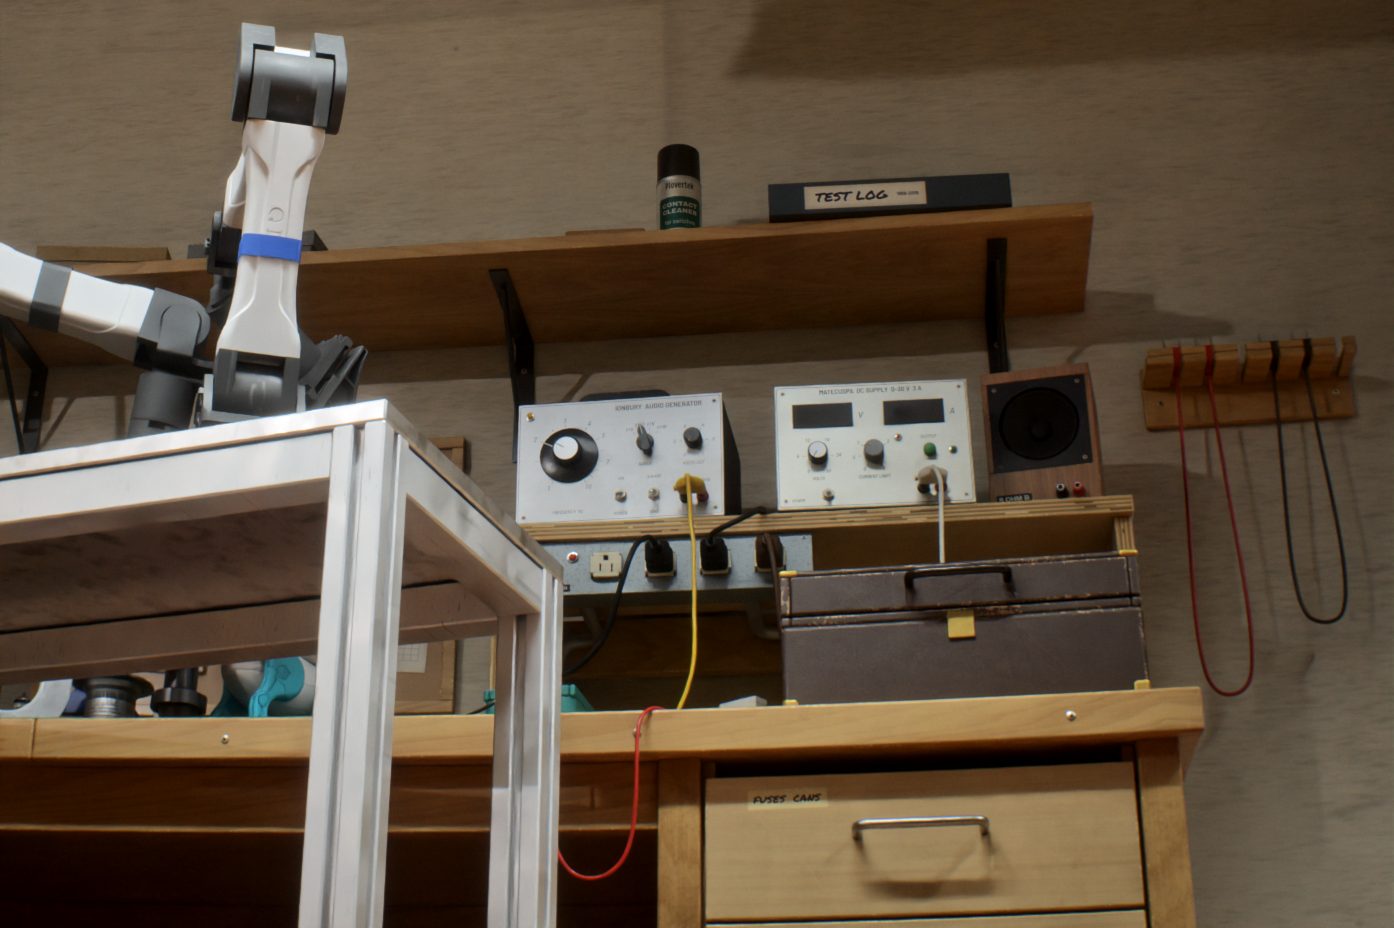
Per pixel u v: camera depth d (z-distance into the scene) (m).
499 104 3.140
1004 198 2.612
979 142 2.952
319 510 1.652
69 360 3.027
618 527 2.440
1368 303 2.712
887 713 1.900
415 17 3.251
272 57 1.842
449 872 2.347
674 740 1.926
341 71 1.845
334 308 2.861
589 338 2.901
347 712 1.405
